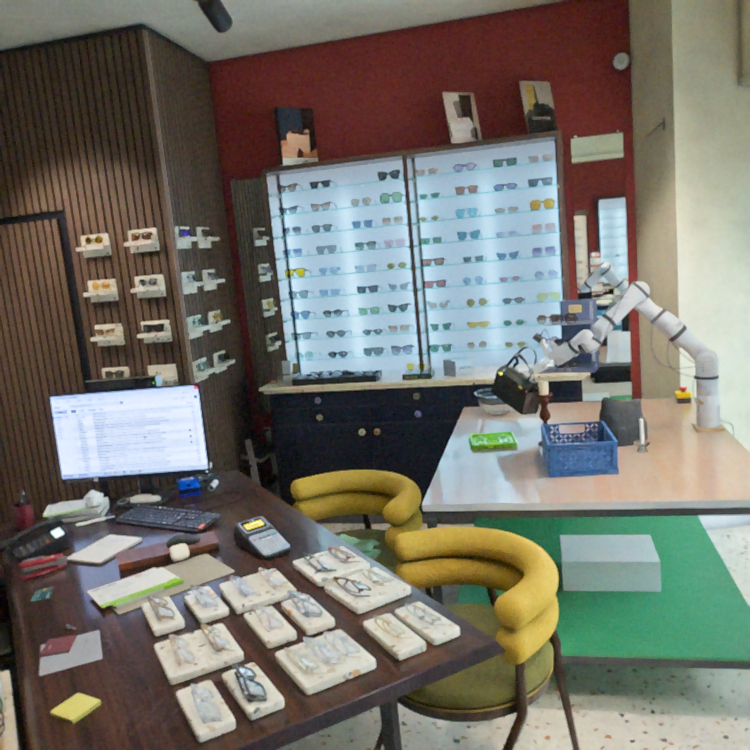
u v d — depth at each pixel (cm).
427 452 446.8
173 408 300.1
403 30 443.9
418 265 454.1
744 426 405.2
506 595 199.6
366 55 451.8
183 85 437.0
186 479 314.3
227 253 489.5
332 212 471.5
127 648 191.1
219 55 464.1
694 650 257.8
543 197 439.1
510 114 438.3
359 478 322.4
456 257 458.0
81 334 437.6
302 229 478.3
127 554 247.5
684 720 256.4
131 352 429.1
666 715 259.9
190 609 208.0
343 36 448.4
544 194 438.7
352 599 201.5
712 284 390.8
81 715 162.6
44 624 208.9
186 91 440.6
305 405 460.1
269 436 507.3
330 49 456.3
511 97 436.4
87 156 413.7
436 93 446.2
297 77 464.4
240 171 484.8
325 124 465.7
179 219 420.5
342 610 200.6
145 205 409.6
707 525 411.9
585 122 429.3
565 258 423.9
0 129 422.3
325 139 467.5
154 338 422.4
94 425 303.5
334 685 166.0
